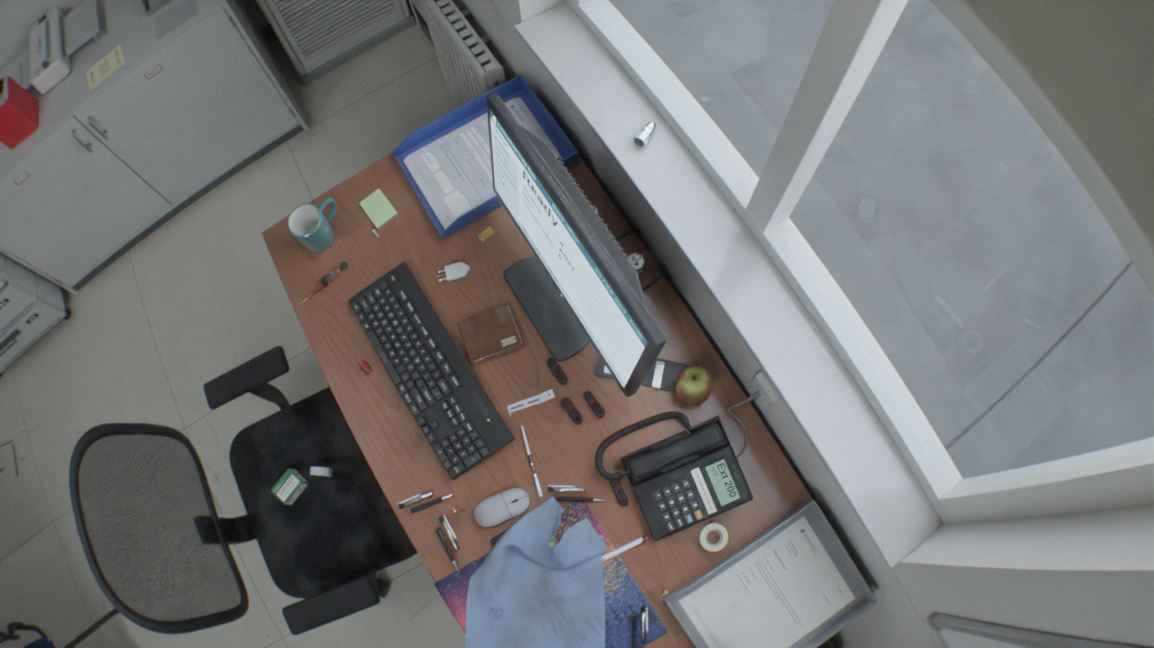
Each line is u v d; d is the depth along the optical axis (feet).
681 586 4.168
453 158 5.007
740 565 4.173
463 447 4.394
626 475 4.378
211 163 7.399
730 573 4.161
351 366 4.613
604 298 3.602
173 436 4.710
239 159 7.682
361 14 7.756
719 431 4.223
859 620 4.850
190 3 5.620
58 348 7.319
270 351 5.016
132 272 7.580
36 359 7.283
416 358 4.540
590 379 4.557
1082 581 1.877
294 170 7.882
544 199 3.667
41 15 5.569
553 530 4.253
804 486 4.500
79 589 6.436
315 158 7.917
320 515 5.201
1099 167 1.020
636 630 4.065
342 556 5.117
